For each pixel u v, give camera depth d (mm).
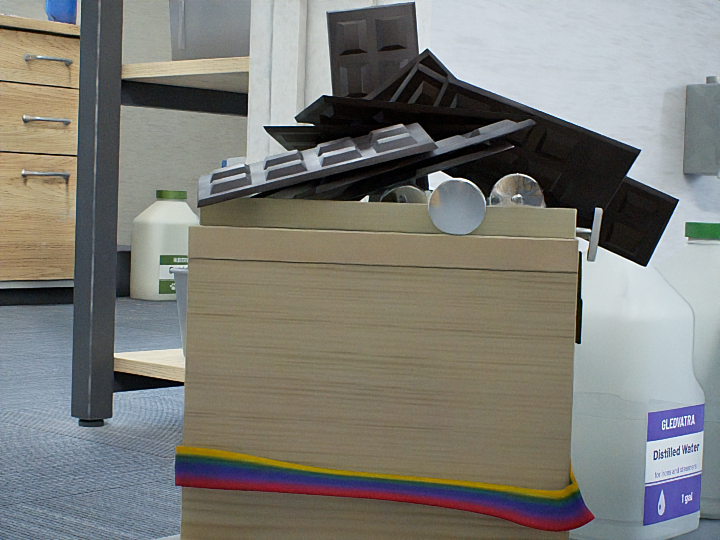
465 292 742
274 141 1312
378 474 747
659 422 1284
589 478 1286
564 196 922
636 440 1270
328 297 751
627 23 1553
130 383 1900
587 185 915
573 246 732
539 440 740
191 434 763
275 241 751
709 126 1633
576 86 1486
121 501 1400
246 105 2028
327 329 751
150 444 1729
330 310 751
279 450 757
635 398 1267
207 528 764
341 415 752
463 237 739
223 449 761
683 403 1315
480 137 778
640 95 1581
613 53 1536
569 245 733
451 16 1326
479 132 788
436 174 1323
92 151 1818
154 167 4923
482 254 738
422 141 763
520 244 736
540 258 735
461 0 1336
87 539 1241
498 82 1386
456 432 745
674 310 1299
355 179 759
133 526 1296
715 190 1720
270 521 759
